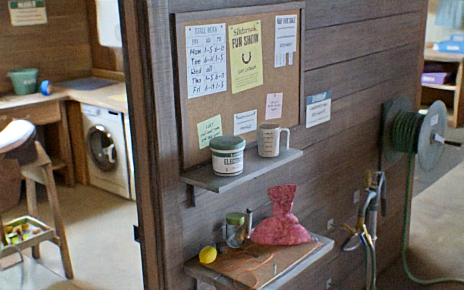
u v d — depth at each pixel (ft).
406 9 10.200
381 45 9.693
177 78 5.983
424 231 13.414
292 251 6.822
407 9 10.233
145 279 6.684
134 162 6.222
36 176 11.314
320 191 8.982
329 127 8.821
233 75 6.684
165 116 5.905
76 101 15.935
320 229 9.228
